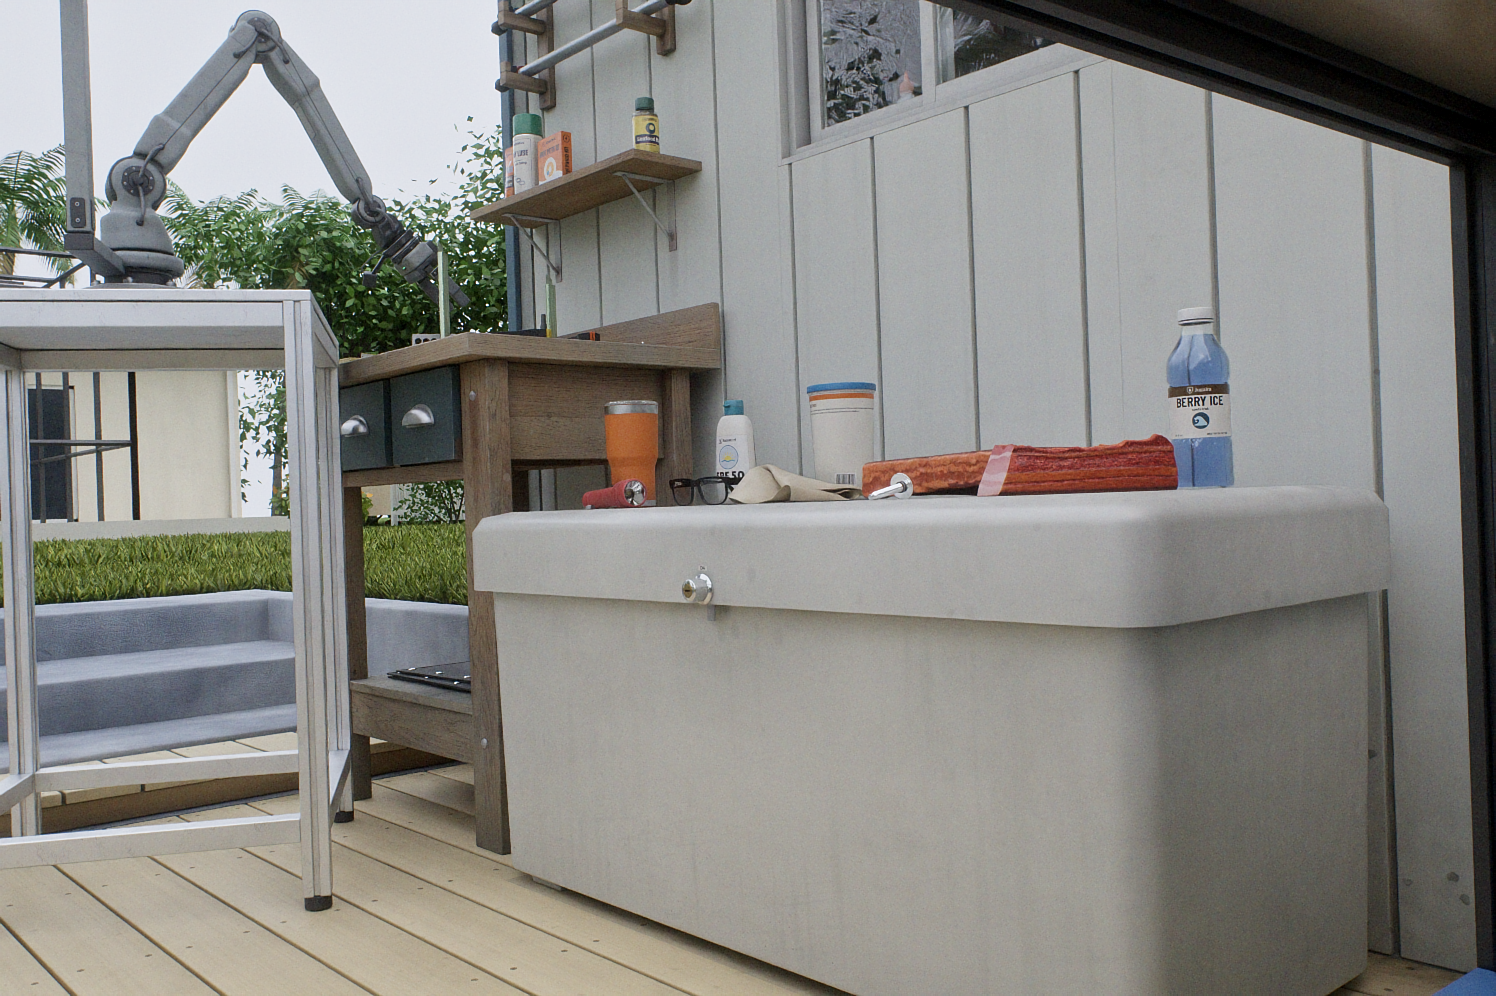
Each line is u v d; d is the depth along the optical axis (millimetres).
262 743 2879
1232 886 1250
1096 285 1846
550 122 2915
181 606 3726
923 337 2095
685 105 2546
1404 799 1542
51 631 3498
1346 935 1418
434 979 1589
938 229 2065
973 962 1302
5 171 27930
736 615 1555
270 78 2229
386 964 1648
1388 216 1539
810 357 2295
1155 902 1166
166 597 4096
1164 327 1766
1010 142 1954
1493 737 913
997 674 1261
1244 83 724
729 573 1523
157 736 2942
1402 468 1534
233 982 1602
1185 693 1192
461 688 2361
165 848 1831
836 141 2233
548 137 2754
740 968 1590
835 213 2239
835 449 1885
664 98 2596
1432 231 1502
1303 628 1349
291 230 35728
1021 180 1940
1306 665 1353
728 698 1574
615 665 1753
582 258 2832
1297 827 1340
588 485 2837
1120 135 1811
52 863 1797
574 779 1845
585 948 1688
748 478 1788
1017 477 1338
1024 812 1244
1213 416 1455
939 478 1590
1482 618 910
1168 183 1756
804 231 2299
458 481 15184
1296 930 1339
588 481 2836
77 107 1857
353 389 2502
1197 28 671
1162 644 1165
